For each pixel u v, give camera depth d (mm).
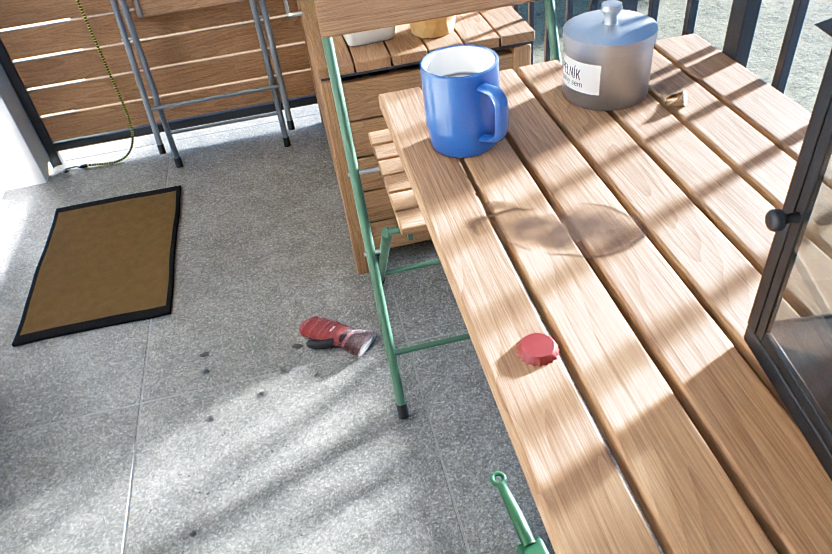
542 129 767
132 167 2273
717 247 588
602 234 616
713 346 506
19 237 2019
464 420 1377
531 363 510
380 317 1322
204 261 1851
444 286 1687
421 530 1207
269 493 1291
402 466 1309
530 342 519
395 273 1741
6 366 1613
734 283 553
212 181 2160
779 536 397
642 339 530
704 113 758
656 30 747
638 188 665
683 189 666
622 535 405
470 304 566
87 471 1366
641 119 762
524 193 677
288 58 2273
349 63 1385
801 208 409
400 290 1690
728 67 835
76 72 2154
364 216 1270
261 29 2045
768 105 758
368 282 1724
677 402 472
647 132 740
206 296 1740
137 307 1716
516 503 1148
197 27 2148
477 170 717
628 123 758
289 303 1691
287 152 2255
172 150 2190
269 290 1735
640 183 670
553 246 611
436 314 1615
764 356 479
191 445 1391
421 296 1667
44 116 2229
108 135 2301
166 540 1236
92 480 1349
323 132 2336
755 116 743
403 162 759
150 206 2065
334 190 2057
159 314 1691
